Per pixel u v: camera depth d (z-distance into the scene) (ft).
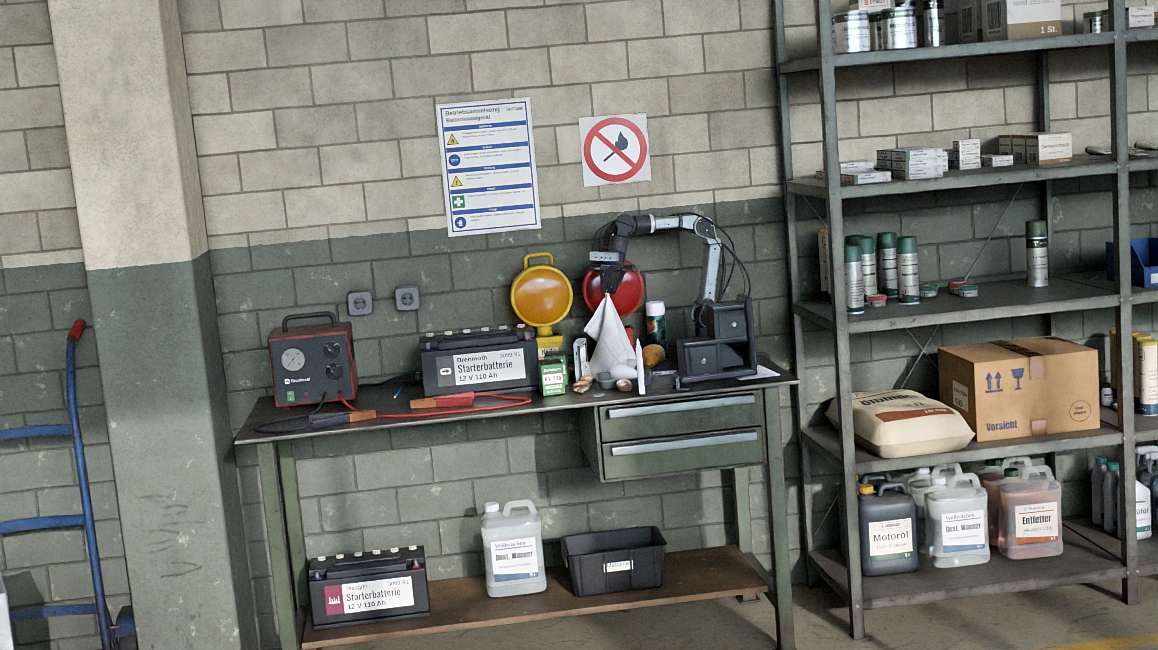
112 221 12.772
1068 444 13.649
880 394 14.554
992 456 13.571
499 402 12.930
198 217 13.575
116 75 12.592
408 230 14.251
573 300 14.565
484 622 13.312
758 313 14.828
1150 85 14.992
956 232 14.966
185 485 13.202
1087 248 15.172
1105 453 15.547
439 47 14.025
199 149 13.884
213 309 13.927
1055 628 13.515
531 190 14.334
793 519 15.212
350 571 13.410
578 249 14.493
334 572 13.394
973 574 14.070
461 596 14.033
